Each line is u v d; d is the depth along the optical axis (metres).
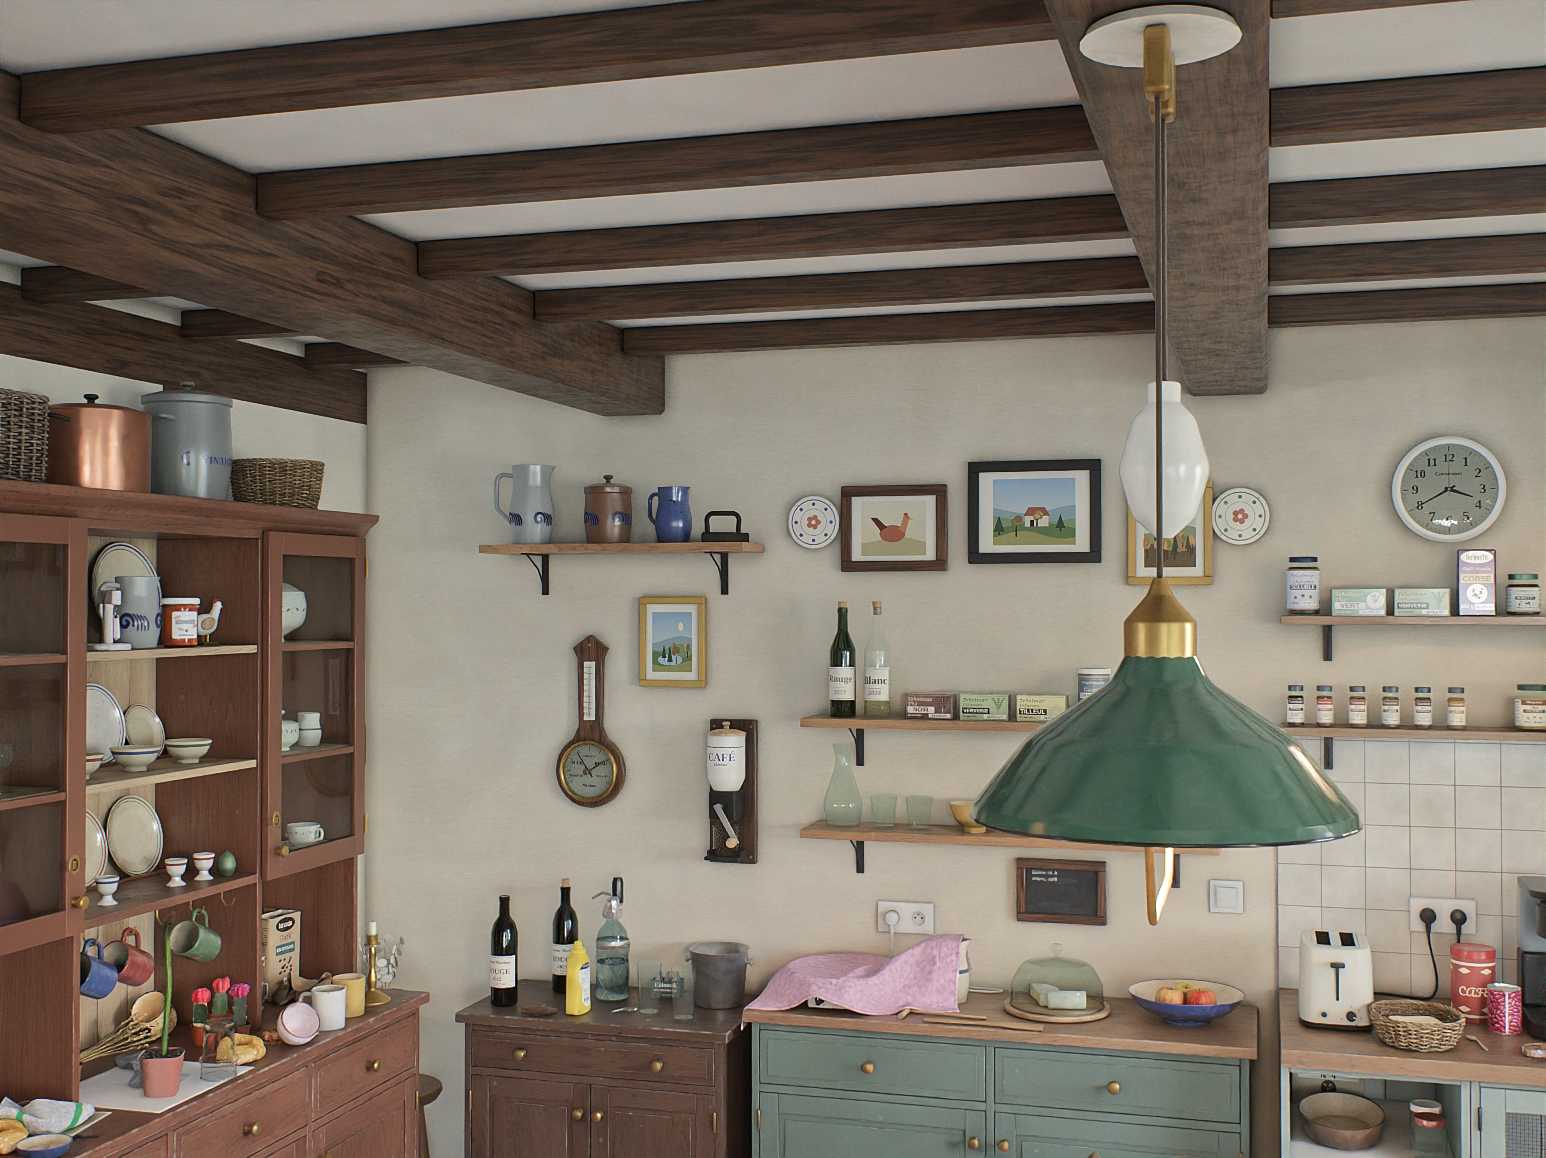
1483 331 4.198
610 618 4.851
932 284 3.672
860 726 4.430
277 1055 3.778
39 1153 3.060
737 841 4.565
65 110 2.293
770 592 4.715
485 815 4.952
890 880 4.603
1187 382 4.123
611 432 4.860
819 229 3.160
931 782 4.576
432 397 5.025
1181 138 1.933
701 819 4.762
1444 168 2.835
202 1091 3.499
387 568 5.058
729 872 4.735
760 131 2.608
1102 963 4.438
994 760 4.528
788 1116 4.251
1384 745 4.240
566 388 4.213
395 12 2.080
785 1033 4.252
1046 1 1.514
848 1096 4.202
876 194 3.015
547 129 2.597
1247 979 4.332
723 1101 4.306
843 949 4.638
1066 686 4.477
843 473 4.661
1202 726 1.424
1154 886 1.378
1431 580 4.223
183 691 4.056
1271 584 4.332
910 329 4.262
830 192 3.000
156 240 2.601
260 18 2.102
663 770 4.797
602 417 4.869
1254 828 1.351
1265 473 4.341
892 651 4.613
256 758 3.995
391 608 5.052
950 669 4.566
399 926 5.026
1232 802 1.365
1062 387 4.493
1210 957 4.360
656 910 4.795
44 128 2.346
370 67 2.160
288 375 4.678
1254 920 4.330
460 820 4.975
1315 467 4.307
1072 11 1.516
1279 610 4.326
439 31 2.133
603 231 3.285
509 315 3.817
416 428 5.039
